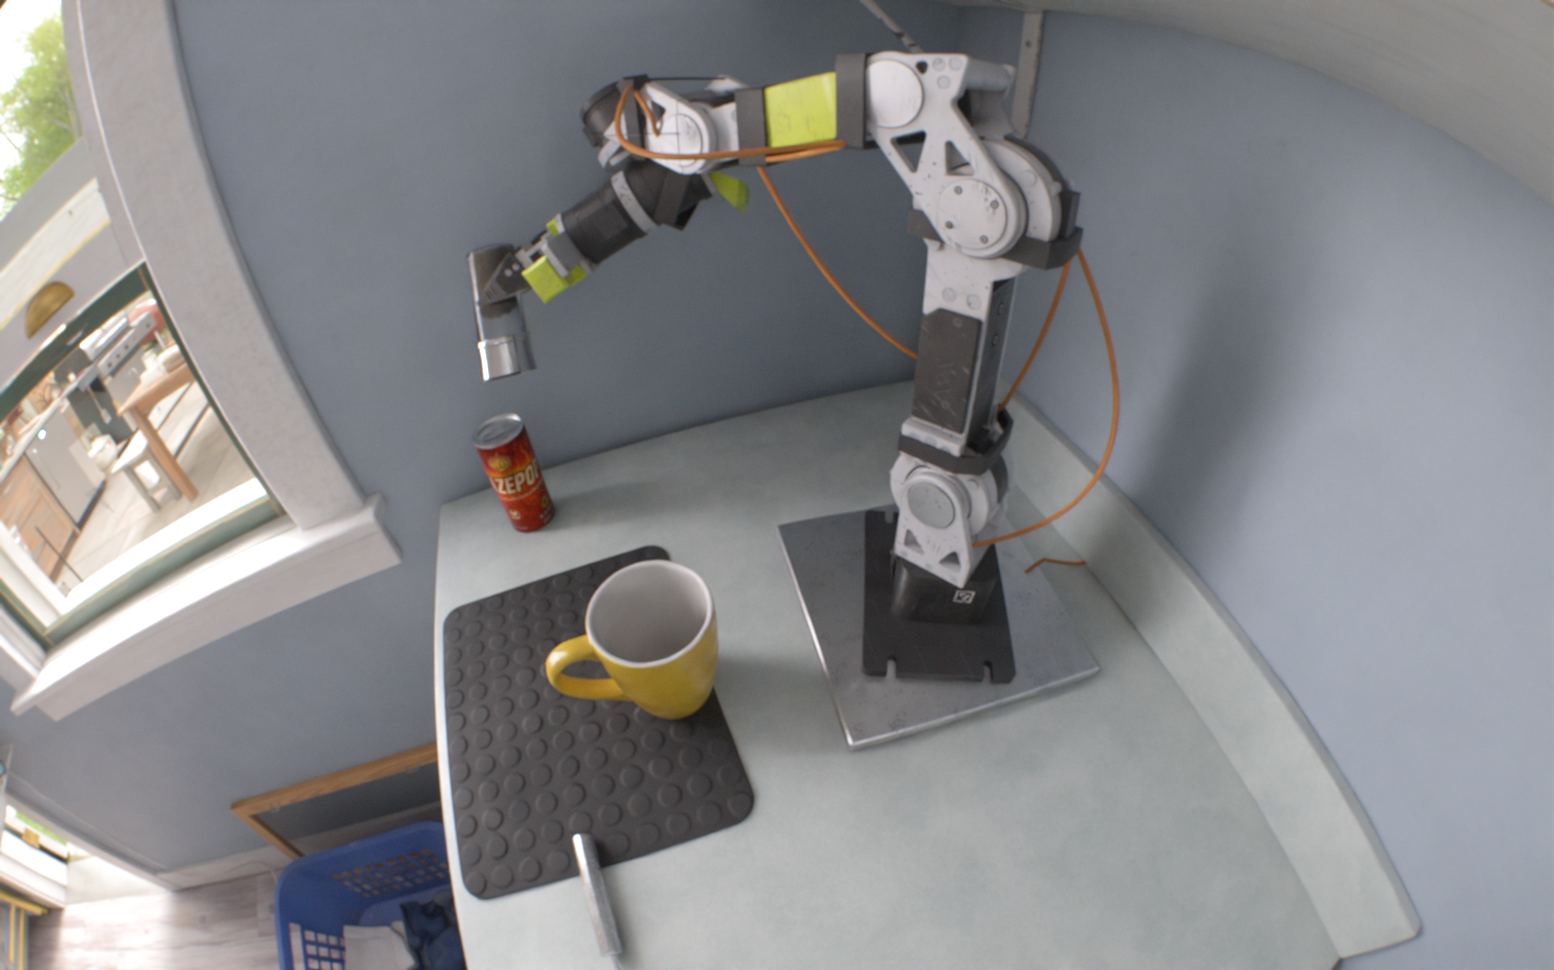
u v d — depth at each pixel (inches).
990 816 15.58
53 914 26.41
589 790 15.98
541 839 14.96
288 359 15.93
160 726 23.81
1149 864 14.26
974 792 16.06
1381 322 7.90
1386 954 9.54
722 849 15.11
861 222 22.34
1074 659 18.22
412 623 29.23
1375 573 10.14
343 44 8.85
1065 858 14.64
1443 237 5.26
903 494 15.66
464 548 22.11
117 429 97.75
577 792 15.92
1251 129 8.63
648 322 22.63
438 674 18.35
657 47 13.86
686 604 16.92
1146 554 18.09
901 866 14.78
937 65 7.35
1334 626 11.79
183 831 32.08
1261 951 11.92
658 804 15.80
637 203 13.92
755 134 10.50
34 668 14.27
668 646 18.35
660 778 16.29
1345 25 2.75
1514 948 4.73
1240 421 13.34
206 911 36.86
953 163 9.02
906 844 15.17
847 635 18.88
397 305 17.14
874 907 14.09
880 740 16.86
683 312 22.91
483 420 22.68
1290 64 6.38
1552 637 4.94
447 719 17.19
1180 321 14.09
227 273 11.79
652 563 15.82
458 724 17.10
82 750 20.22
